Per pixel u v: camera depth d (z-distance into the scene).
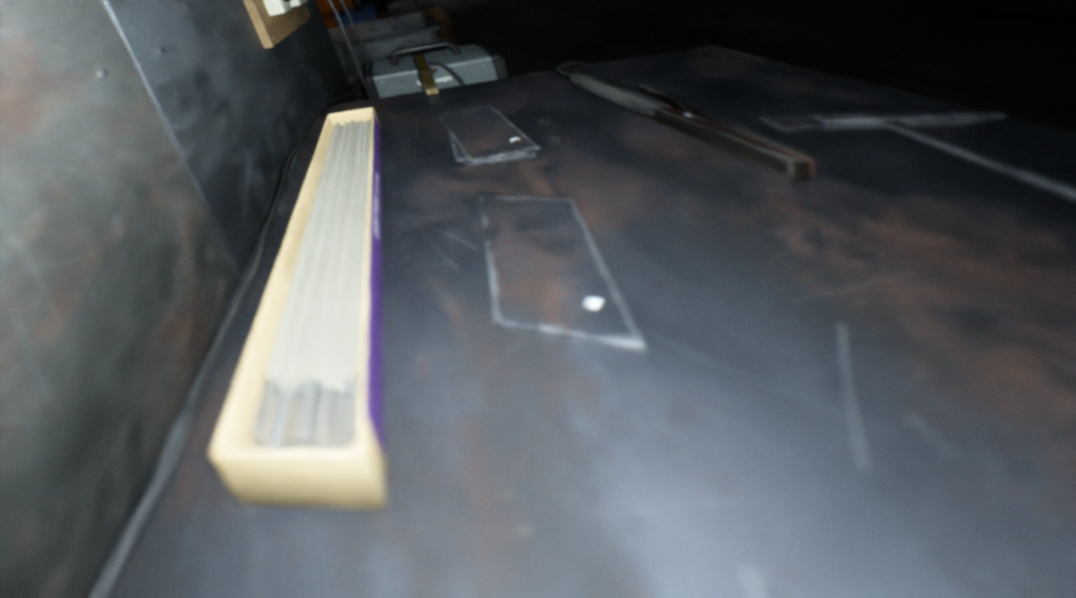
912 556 0.118
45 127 0.236
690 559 0.127
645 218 0.269
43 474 0.178
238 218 0.397
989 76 1.184
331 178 0.384
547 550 0.135
